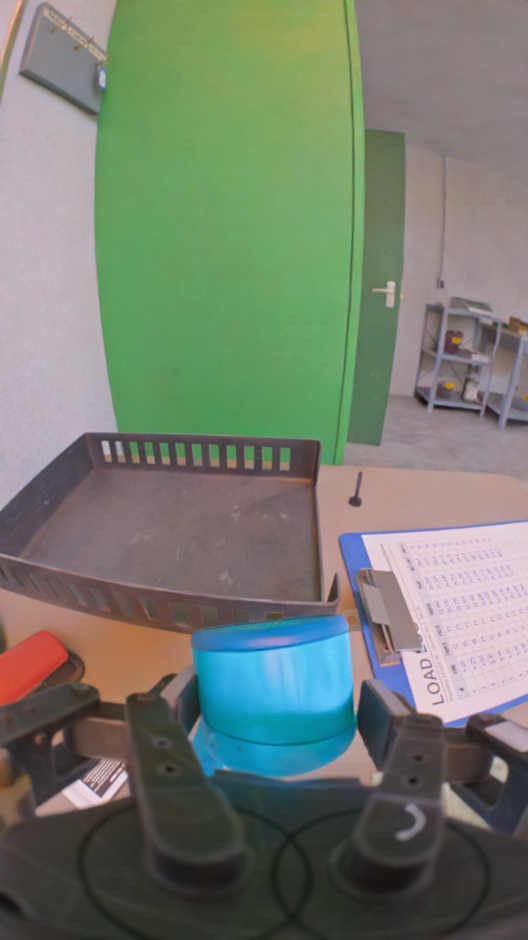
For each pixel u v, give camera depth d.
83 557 0.319
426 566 0.313
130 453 0.459
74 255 0.412
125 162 0.375
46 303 0.378
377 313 1.770
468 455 2.117
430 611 0.264
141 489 0.433
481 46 0.429
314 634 0.097
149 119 0.330
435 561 0.318
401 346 2.992
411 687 0.203
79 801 0.119
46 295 0.373
